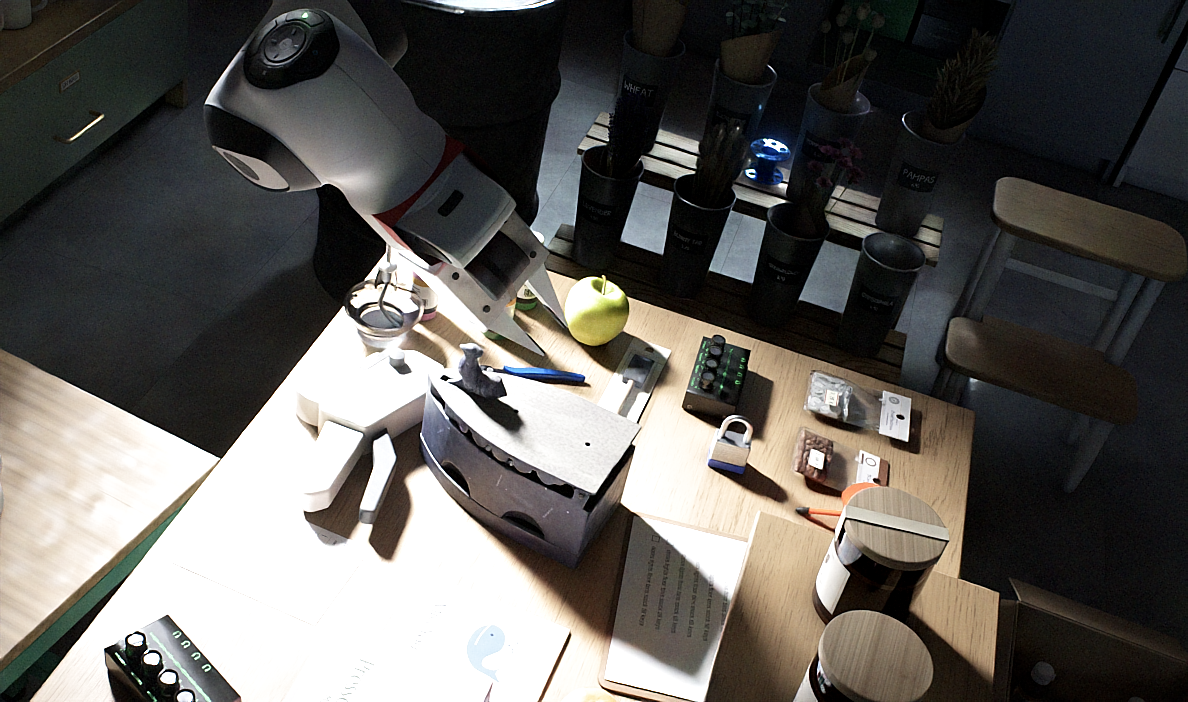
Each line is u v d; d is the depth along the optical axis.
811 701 0.849
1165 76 3.666
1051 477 2.800
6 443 1.437
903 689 0.820
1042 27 3.651
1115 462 2.878
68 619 1.317
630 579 1.291
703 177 2.636
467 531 1.307
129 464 1.445
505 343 1.542
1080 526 2.697
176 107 3.294
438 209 0.940
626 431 1.298
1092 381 2.676
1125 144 3.772
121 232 2.872
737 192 2.818
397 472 1.352
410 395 1.382
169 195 3.007
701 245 2.717
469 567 1.273
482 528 1.314
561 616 1.247
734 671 0.928
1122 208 3.777
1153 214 3.783
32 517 1.366
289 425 1.376
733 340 1.625
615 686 1.192
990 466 2.792
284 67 0.874
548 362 1.530
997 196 2.695
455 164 0.954
